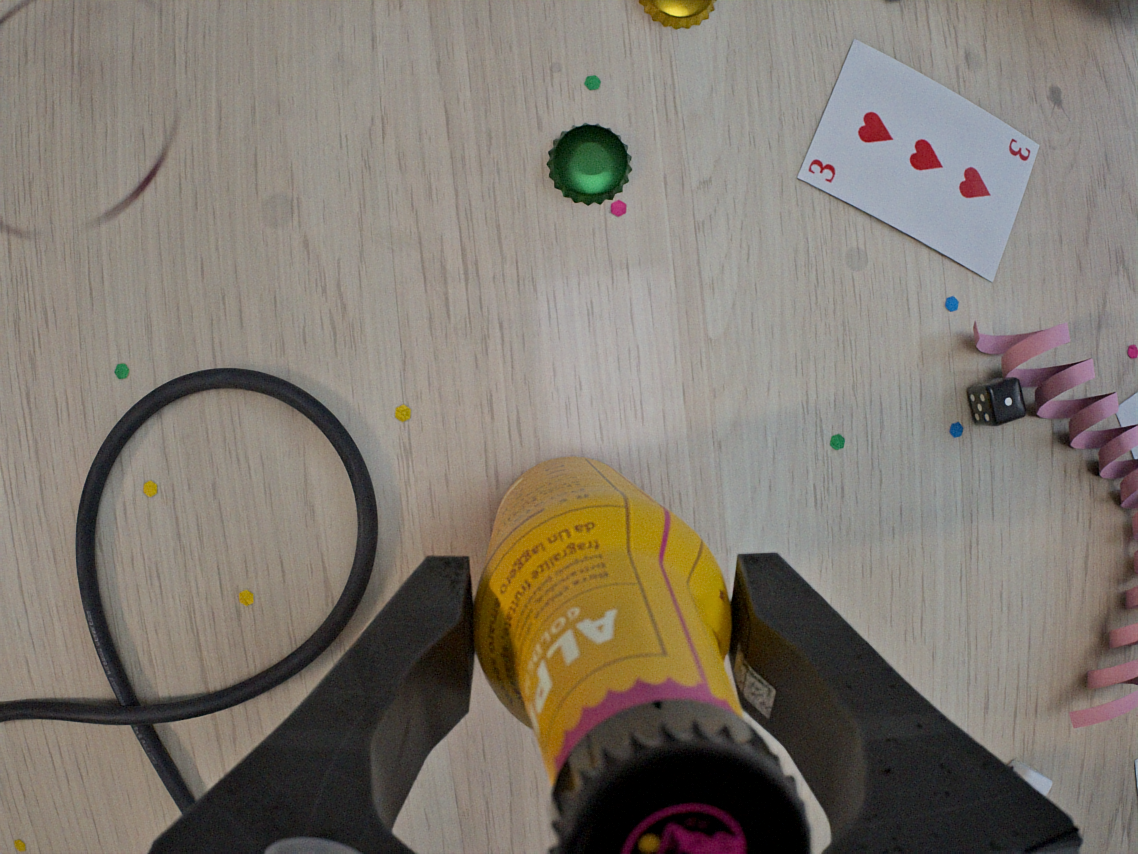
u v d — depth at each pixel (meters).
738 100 0.304
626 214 0.303
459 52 0.298
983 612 0.314
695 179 0.304
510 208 0.301
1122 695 0.319
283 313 0.298
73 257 0.293
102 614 0.293
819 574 0.310
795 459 0.308
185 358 0.296
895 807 0.118
